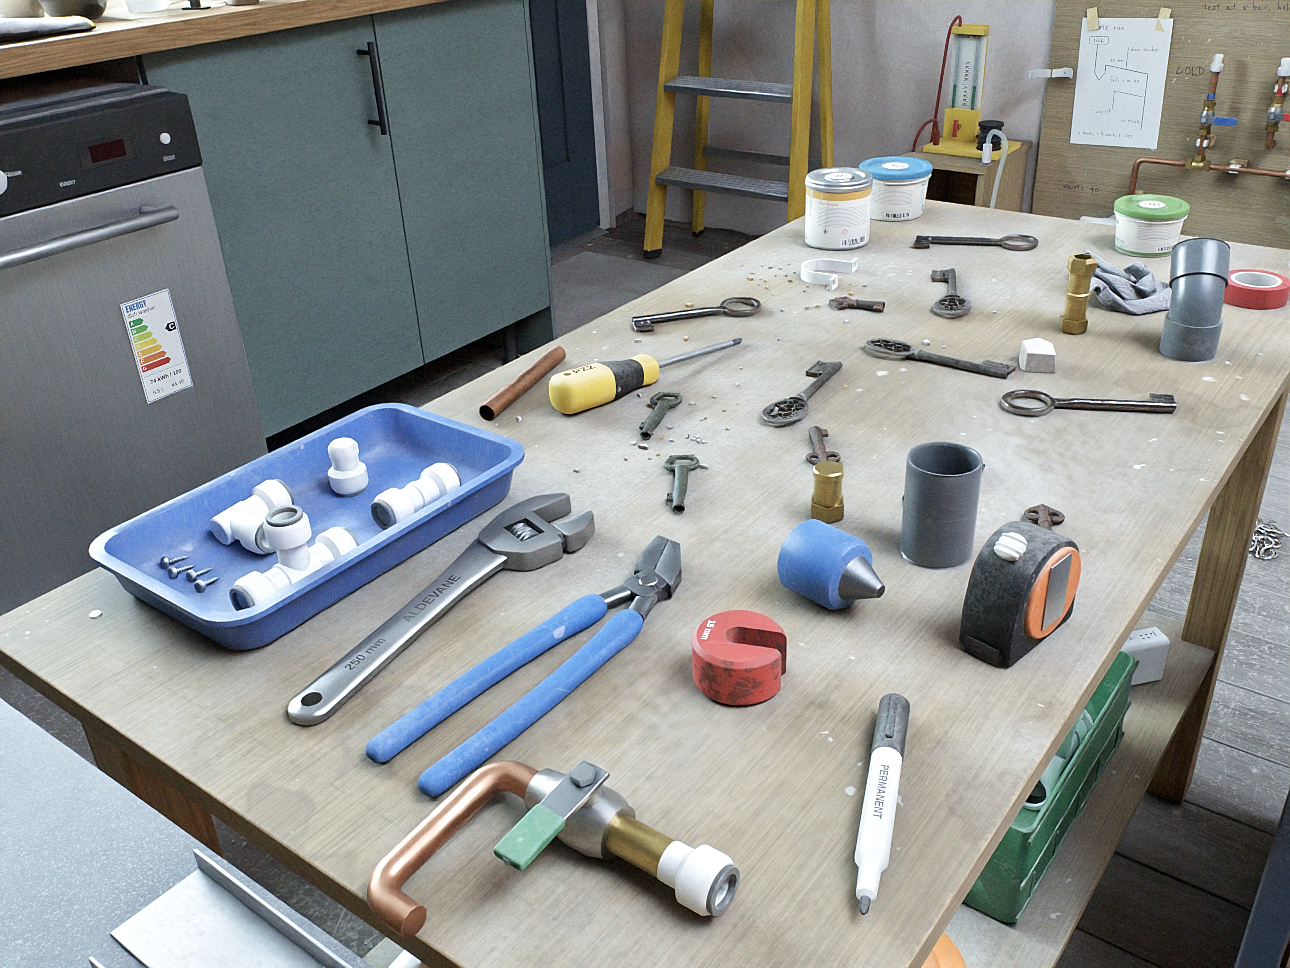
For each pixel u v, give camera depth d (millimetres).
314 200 2174
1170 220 1199
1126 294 1099
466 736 612
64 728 1740
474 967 485
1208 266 965
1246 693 1693
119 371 1827
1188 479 814
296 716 621
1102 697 1240
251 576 703
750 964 481
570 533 756
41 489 1776
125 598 740
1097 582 709
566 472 863
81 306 1750
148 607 730
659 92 3331
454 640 686
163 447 1926
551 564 754
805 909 504
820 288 1184
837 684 636
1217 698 1687
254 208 2076
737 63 3435
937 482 699
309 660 675
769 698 628
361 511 817
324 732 619
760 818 552
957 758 581
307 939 396
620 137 3750
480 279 2584
